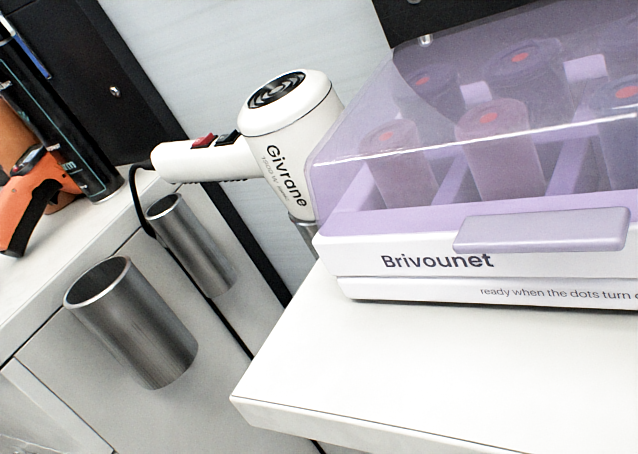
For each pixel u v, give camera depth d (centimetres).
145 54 72.9
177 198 70.7
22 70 68.6
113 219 70.3
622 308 27.8
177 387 76.4
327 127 47.5
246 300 86.5
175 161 59.6
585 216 24.7
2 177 106.2
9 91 68.8
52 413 64.2
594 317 29.1
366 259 33.8
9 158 77.5
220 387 82.0
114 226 70.2
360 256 33.9
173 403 75.8
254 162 54.0
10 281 69.0
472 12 48.2
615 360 26.9
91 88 77.6
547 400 26.7
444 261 31.0
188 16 65.7
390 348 33.4
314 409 32.5
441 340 32.2
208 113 74.8
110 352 65.2
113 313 60.8
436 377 30.4
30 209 73.8
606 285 27.3
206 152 56.9
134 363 64.3
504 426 26.7
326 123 47.4
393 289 34.6
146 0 67.0
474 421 27.5
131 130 79.8
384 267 33.6
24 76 68.7
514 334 30.3
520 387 27.8
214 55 67.8
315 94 46.6
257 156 49.5
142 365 64.4
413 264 32.2
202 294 79.3
